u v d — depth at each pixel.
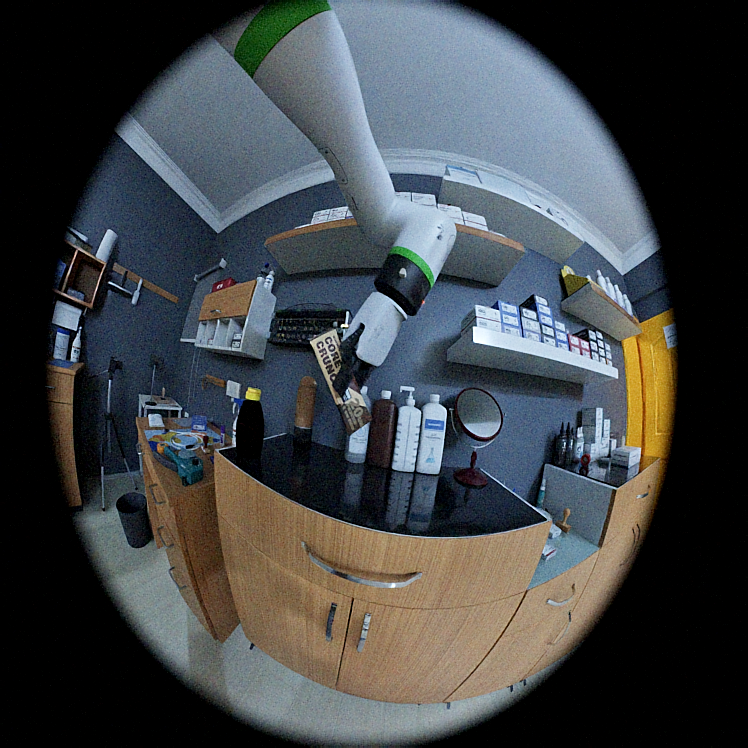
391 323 0.272
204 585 0.199
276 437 0.571
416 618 0.165
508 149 0.425
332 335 0.321
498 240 0.405
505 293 0.590
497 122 0.319
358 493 0.333
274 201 1.072
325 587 0.216
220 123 0.368
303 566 0.230
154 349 0.811
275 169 0.883
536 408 0.486
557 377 0.445
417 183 0.792
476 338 0.384
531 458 0.457
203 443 0.533
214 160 0.610
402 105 0.452
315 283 0.790
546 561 0.143
